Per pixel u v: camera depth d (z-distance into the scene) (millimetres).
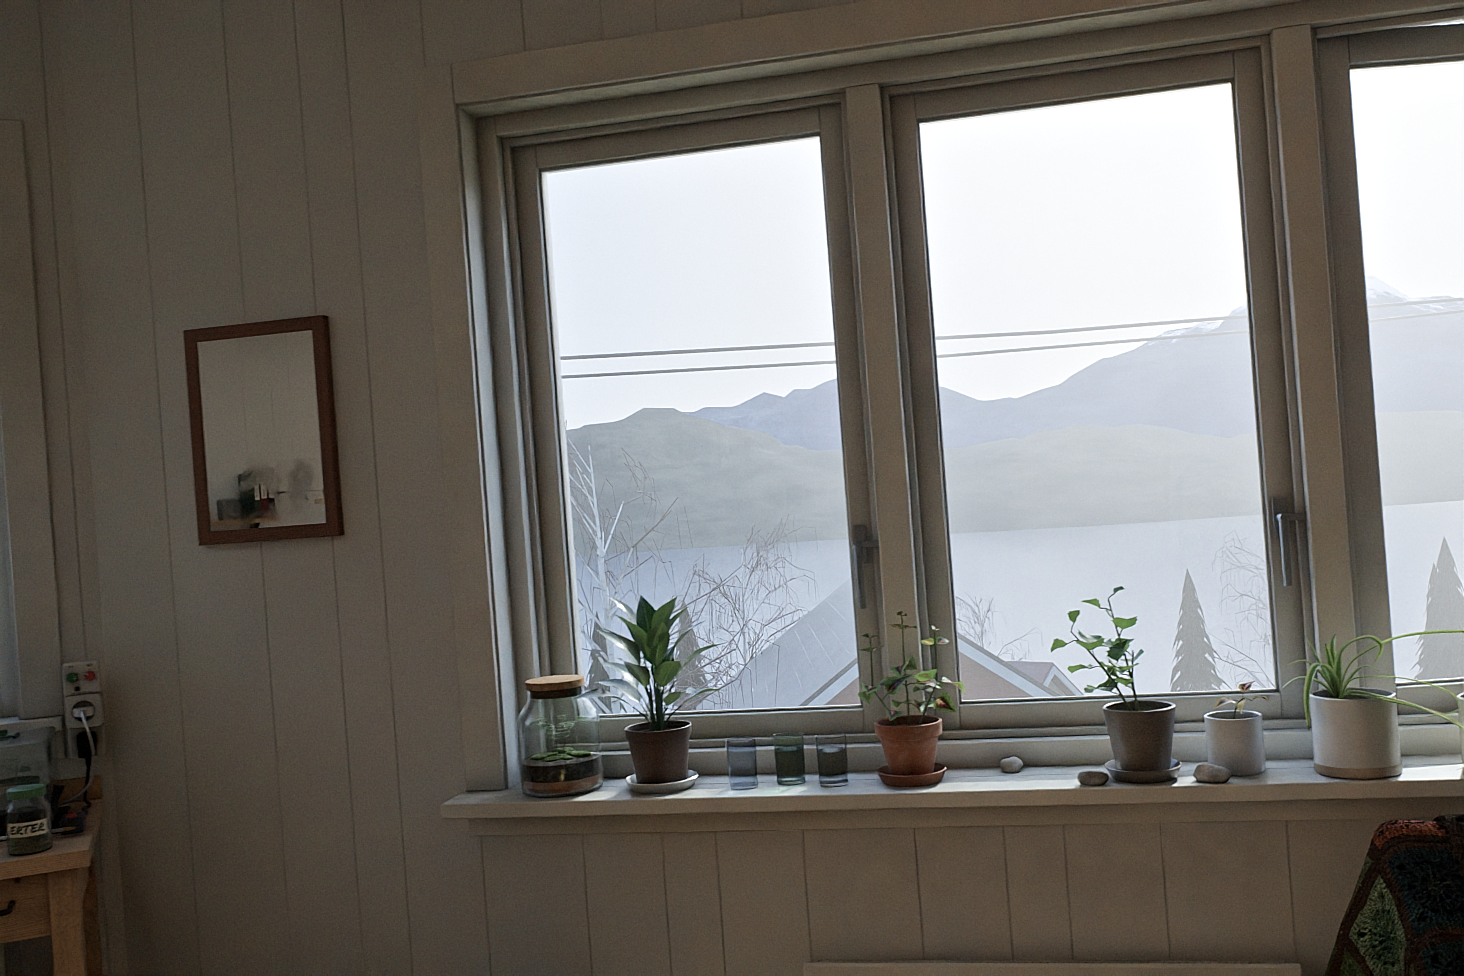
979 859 2390
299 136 2653
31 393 2714
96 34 2746
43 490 2717
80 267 2761
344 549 2644
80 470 2755
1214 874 2306
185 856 2728
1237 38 2380
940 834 2404
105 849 2751
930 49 2435
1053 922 2364
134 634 2746
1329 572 2331
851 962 2420
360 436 2634
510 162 2673
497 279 2648
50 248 2746
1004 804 2269
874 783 2392
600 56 2506
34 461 2712
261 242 2673
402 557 2618
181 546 2720
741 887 2483
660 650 2459
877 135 2486
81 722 2663
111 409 2750
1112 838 2341
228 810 2706
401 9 2603
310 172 2649
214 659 2708
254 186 2675
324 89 2640
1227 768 2249
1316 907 2272
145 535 2738
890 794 2310
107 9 2740
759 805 2359
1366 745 2157
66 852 2270
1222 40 2385
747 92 2537
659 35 2481
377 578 2630
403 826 2625
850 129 2497
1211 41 2386
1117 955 2342
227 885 2709
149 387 2731
